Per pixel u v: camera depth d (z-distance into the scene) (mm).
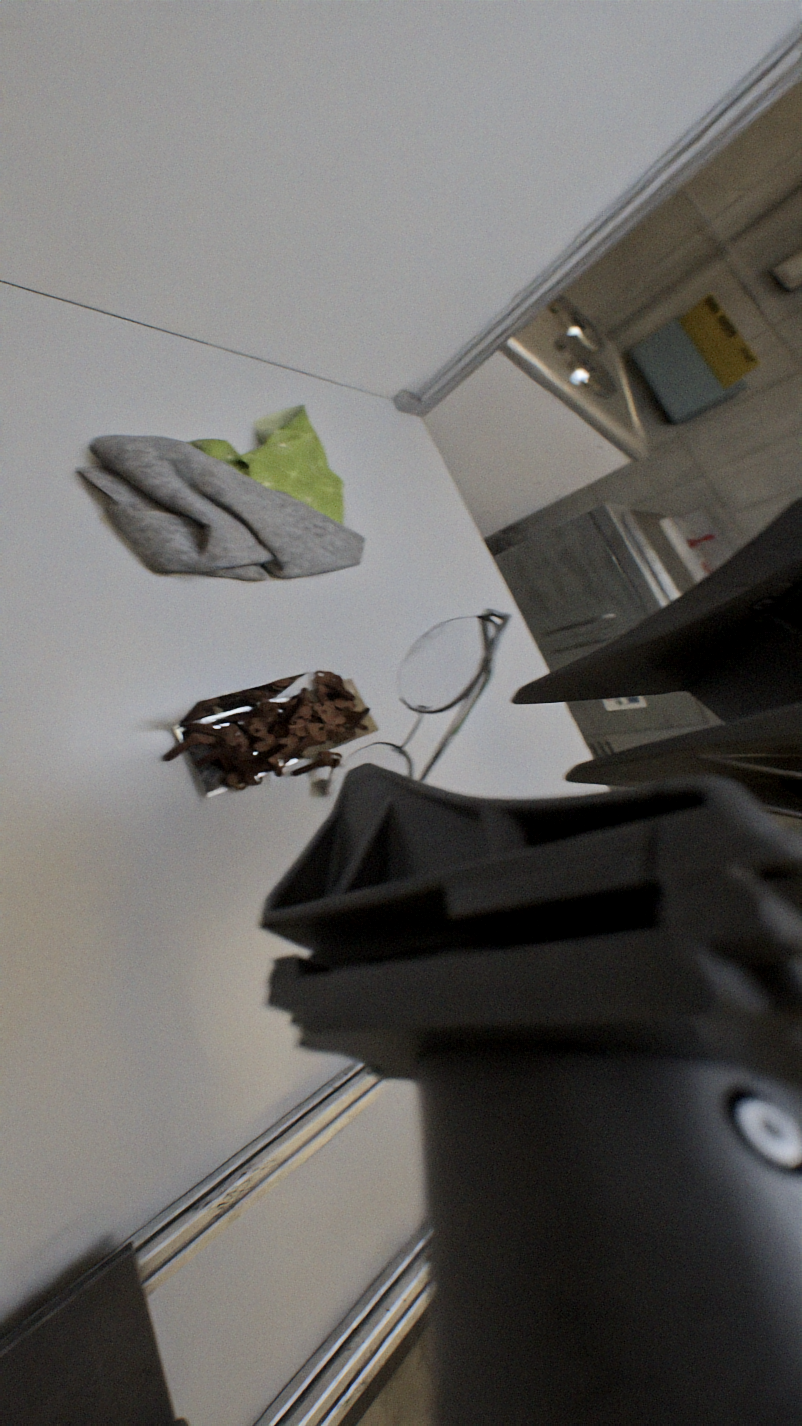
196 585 448
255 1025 335
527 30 368
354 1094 332
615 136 457
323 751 436
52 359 461
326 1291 299
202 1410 253
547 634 1399
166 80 352
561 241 556
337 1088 339
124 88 351
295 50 351
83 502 420
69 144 375
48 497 405
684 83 426
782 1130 53
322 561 498
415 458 744
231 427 554
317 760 428
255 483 481
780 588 152
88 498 424
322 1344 289
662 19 379
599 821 81
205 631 434
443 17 351
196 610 437
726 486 1506
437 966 73
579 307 1604
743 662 177
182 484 434
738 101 441
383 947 97
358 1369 280
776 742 128
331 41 350
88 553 404
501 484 1439
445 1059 70
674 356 1495
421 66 375
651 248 1428
